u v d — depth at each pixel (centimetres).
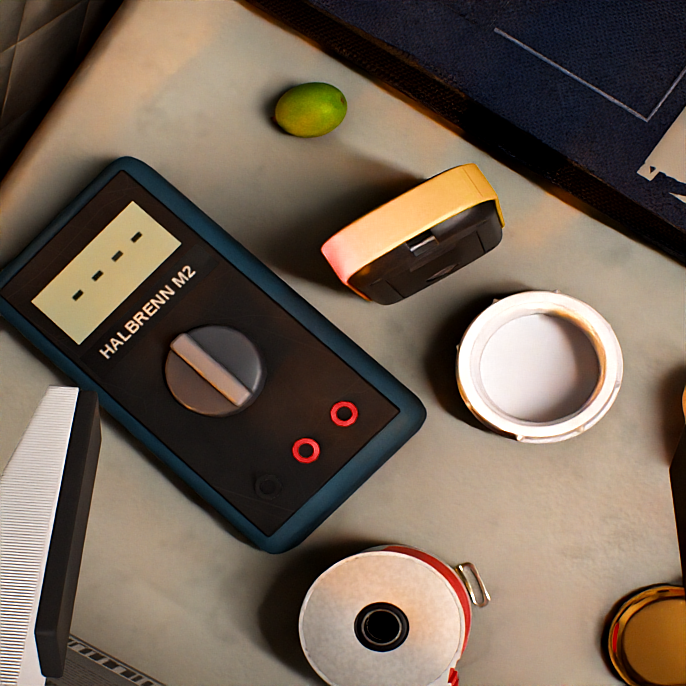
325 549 64.5
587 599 63.0
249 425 61.6
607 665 62.7
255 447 61.5
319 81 65.8
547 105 58.4
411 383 64.5
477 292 64.4
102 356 62.5
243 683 64.5
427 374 64.4
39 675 15.3
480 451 63.9
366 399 61.1
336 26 63.3
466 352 60.4
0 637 14.4
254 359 61.2
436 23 58.9
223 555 65.0
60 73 69.9
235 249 62.6
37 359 66.6
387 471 64.4
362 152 65.4
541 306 60.8
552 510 63.4
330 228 65.3
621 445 63.2
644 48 57.6
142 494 65.6
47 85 69.5
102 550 65.7
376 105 65.4
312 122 63.5
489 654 63.3
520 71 58.5
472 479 63.9
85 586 65.7
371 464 61.4
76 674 59.9
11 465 16.1
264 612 64.6
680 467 17.1
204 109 66.4
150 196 62.8
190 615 65.0
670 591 61.7
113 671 62.9
